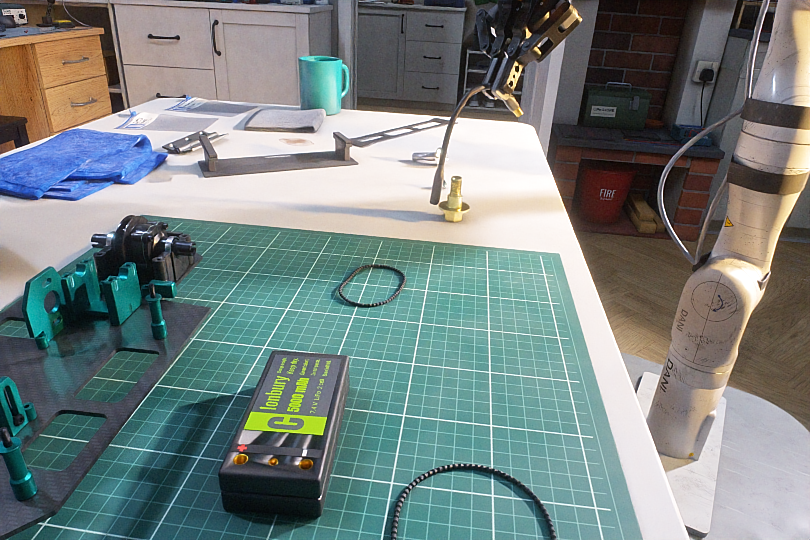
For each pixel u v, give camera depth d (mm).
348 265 489
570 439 312
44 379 282
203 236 528
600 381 365
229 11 2386
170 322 334
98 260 360
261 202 623
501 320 421
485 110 4845
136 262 371
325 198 644
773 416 1014
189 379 342
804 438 965
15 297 420
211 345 374
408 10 4498
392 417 321
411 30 4563
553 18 541
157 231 374
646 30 2585
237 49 2461
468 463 293
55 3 2470
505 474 284
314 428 275
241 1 2500
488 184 720
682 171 2454
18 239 509
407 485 278
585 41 2447
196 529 249
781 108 666
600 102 2532
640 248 2419
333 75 1002
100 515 252
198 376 345
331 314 417
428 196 668
